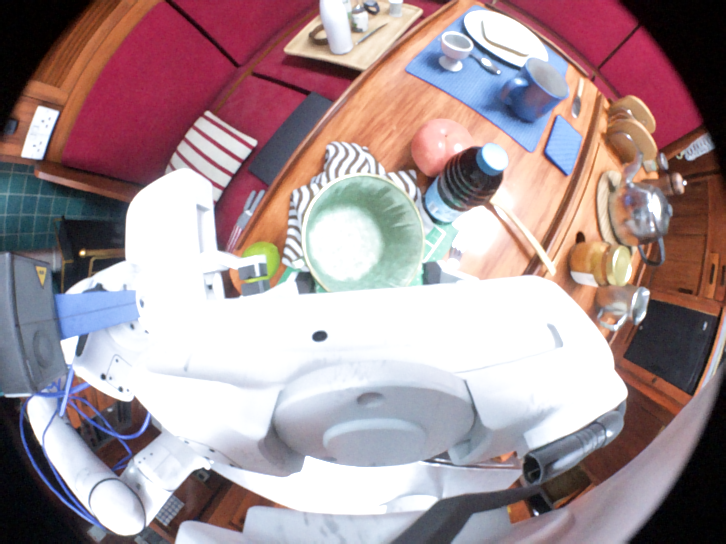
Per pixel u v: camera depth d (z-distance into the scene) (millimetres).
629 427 414
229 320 94
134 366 57
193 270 141
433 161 247
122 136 396
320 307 97
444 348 72
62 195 338
